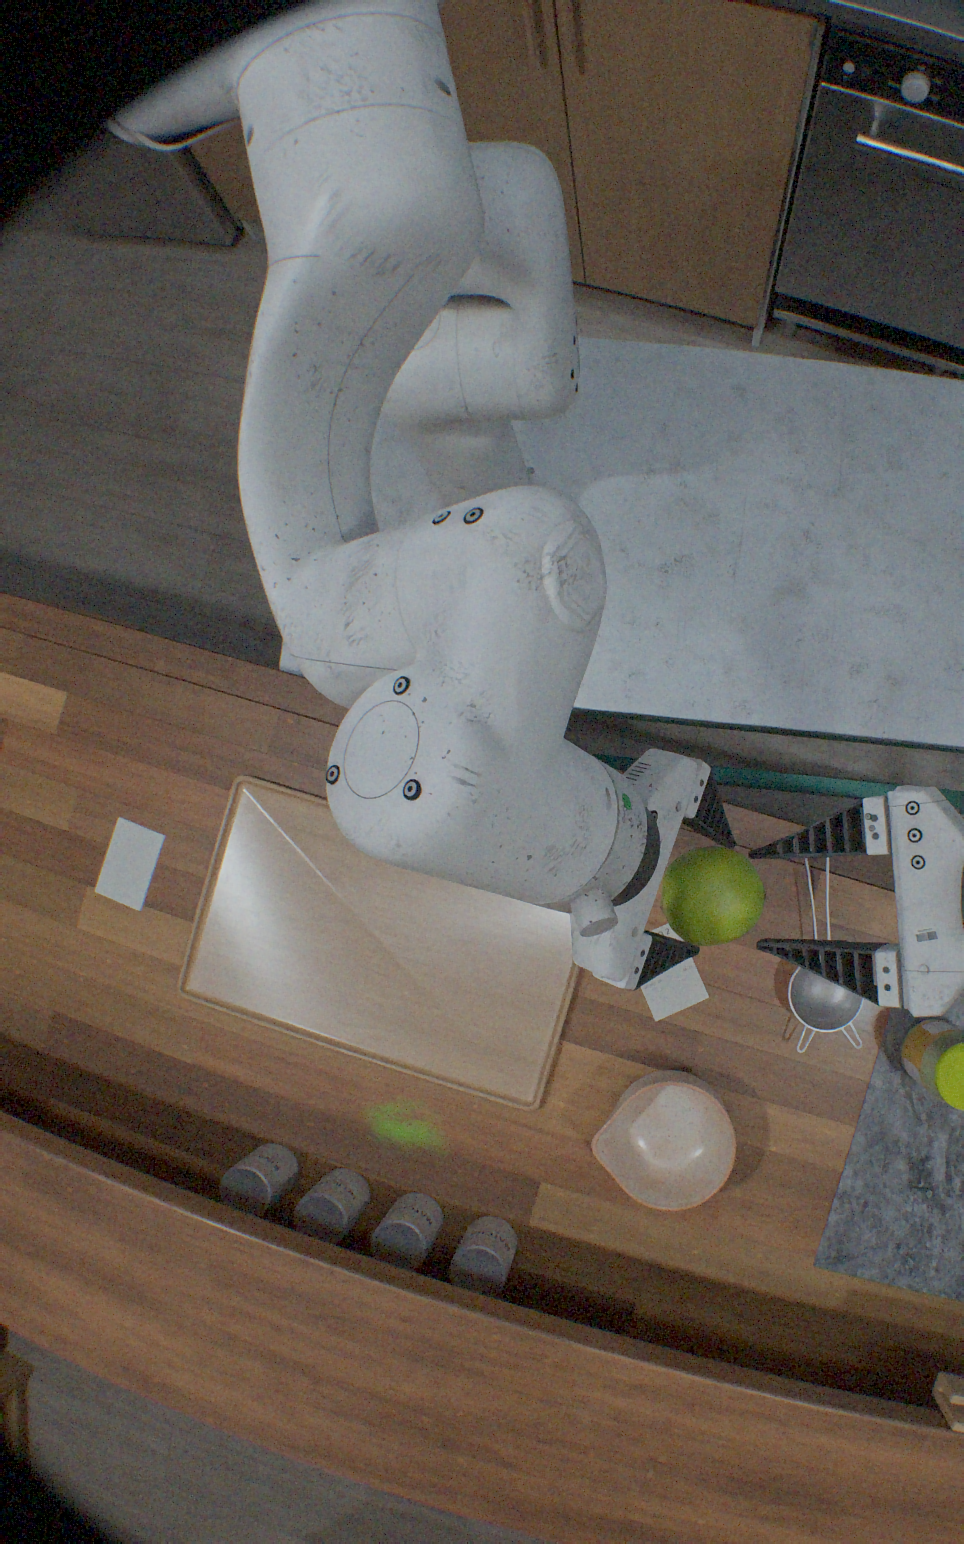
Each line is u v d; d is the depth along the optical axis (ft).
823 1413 1.855
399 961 2.545
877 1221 2.526
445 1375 1.859
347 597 0.972
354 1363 1.859
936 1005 1.395
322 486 1.052
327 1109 2.547
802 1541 1.841
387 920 2.550
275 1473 5.359
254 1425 1.852
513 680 0.890
